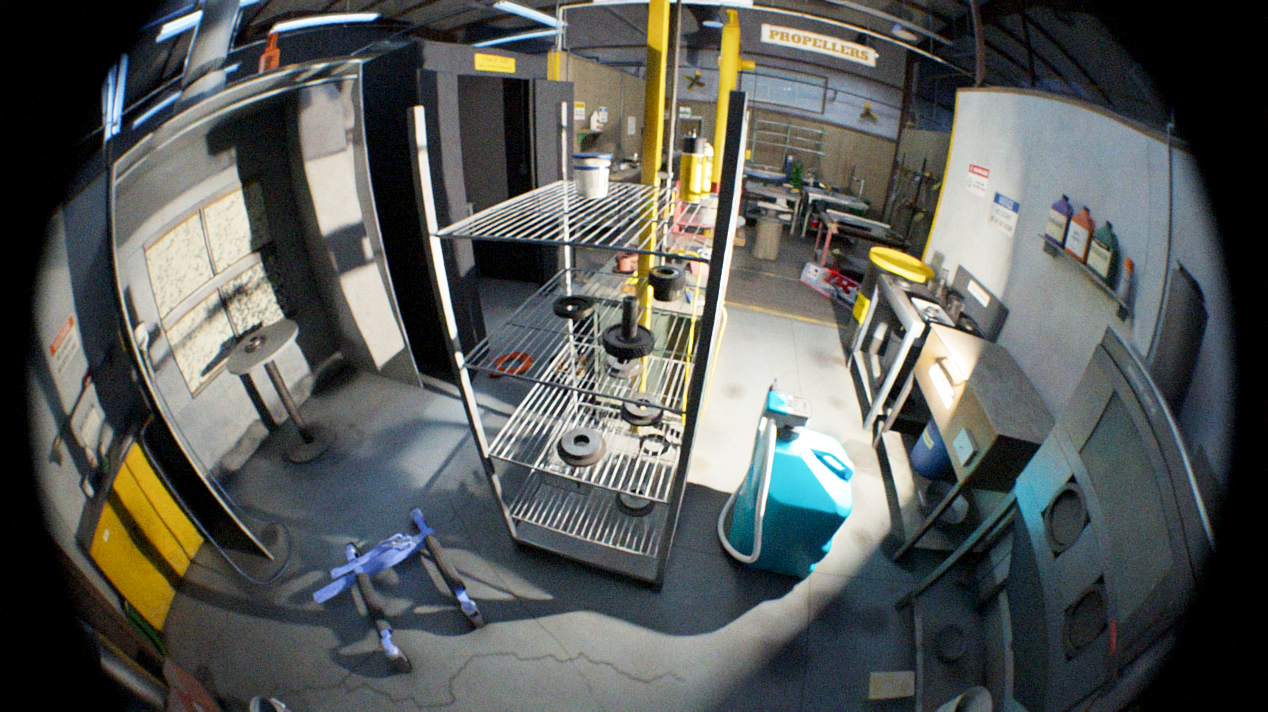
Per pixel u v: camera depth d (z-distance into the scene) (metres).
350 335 2.521
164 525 0.908
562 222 1.515
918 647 1.115
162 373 1.083
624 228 5.828
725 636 1.403
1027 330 1.438
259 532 1.482
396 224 2.154
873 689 1.029
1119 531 0.457
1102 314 0.784
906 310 2.017
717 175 4.289
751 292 4.092
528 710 1.121
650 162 1.356
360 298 1.872
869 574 1.588
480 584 1.539
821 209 8.604
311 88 1.089
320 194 1.423
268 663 0.923
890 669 1.180
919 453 1.897
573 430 1.347
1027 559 0.733
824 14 5.369
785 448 1.381
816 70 6.606
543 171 3.091
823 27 5.848
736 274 4.489
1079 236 0.835
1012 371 1.418
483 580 1.556
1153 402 0.243
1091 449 0.674
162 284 0.973
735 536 1.685
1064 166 0.872
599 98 5.085
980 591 1.370
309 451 2.001
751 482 1.636
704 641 1.388
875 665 1.213
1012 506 0.887
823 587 1.560
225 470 1.659
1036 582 0.632
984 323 1.881
